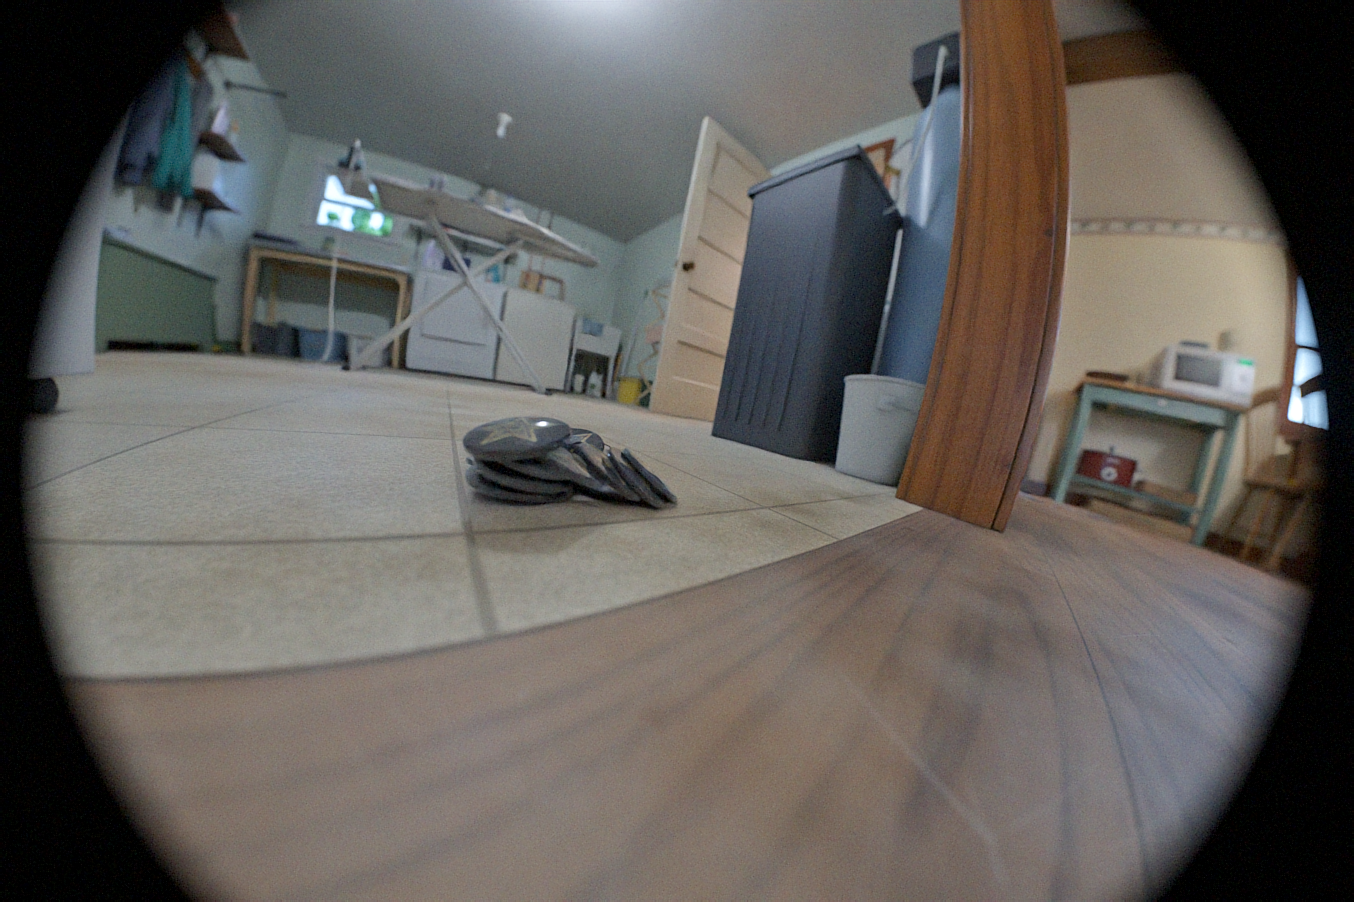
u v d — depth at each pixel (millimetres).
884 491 522
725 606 122
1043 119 254
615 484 192
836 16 920
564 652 85
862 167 627
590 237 3683
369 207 2325
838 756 64
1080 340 1574
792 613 124
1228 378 770
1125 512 1225
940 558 219
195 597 54
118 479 76
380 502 144
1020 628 127
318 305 2303
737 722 72
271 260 1788
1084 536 465
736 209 1903
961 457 391
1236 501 860
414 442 269
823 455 843
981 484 371
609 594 117
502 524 154
